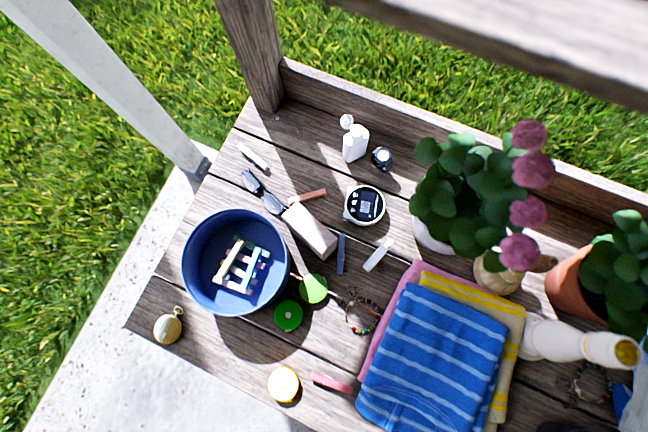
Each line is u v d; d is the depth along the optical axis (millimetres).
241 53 530
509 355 531
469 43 217
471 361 531
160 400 1361
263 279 599
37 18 673
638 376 536
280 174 650
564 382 546
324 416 553
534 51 203
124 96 948
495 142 550
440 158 442
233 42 512
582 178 531
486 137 553
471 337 537
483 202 456
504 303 546
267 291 594
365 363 558
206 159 1496
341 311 588
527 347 536
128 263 1494
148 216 1539
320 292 585
